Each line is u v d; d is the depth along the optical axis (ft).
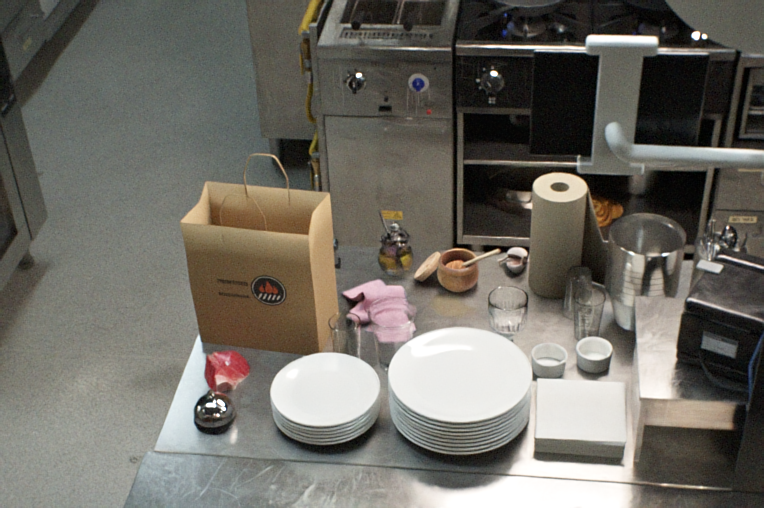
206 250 7.756
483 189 13.826
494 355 7.588
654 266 7.680
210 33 18.832
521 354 7.520
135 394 12.386
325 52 11.740
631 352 7.997
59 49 18.644
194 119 16.752
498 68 11.710
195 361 8.133
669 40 11.712
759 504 6.923
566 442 7.248
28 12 16.985
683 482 7.081
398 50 11.620
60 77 17.917
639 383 6.949
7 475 11.572
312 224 7.648
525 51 11.516
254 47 14.496
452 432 7.141
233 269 7.797
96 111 17.060
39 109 17.184
